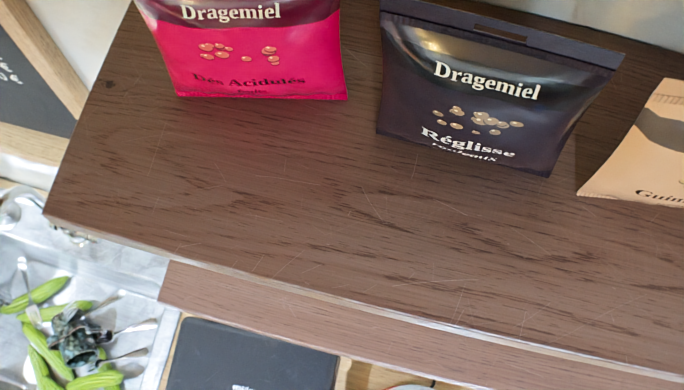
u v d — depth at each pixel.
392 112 0.425
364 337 0.728
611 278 0.440
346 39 0.507
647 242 0.447
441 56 0.354
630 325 0.429
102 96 0.498
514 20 0.510
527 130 0.385
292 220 0.461
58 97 0.900
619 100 0.485
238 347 1.250
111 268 1.432
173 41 0.405
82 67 0.834
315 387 1.222
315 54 0.413
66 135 1.046
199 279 0.755
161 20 0.389
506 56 0.345
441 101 0.380
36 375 1.489
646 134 0.354
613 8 0.480
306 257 0.452
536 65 0.344
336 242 0.455
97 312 1.570
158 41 0.415
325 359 1.239
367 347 0.725
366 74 0.497
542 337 0.429
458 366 0.714
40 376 1.486
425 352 0.721
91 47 0.774
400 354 0.721
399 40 0.357
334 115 0.486
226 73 0.428
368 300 0.441
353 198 0.465
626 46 0.500
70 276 1.602
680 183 0.380
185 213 0.464
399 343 0.725
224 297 0.747
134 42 0.513
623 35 0.505
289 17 0.379
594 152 0.471
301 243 0.455
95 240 1.388
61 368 1.495
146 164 0.478
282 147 0.479
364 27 0.511
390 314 0.446
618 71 0.493
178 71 0.443
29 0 0.702
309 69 0.428
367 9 0.516
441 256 0.449
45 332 1.555
